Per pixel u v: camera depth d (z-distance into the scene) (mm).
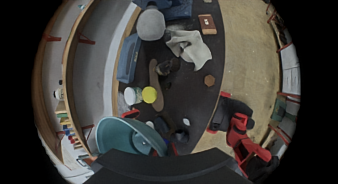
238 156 182
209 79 237
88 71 324
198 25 243
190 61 275
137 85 433
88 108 359
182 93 306
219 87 234
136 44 383
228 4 472
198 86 273
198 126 276
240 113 581
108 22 299
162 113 358
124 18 388
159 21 190
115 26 367
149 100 312
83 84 306
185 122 296
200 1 199
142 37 228
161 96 350
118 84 555
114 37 410
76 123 183
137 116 428
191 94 288
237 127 341
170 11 277
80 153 183
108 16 267
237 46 690
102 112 481
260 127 449
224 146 824
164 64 275
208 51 230
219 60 225
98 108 444
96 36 281
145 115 415
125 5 310
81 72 275
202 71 262
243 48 634
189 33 259
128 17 411
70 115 128
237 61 736
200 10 218
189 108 294
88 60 301
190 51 269
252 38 467
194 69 270
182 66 299
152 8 171
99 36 302
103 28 295
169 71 316
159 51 348
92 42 267
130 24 440
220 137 889
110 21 308
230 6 470
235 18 539
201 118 270
